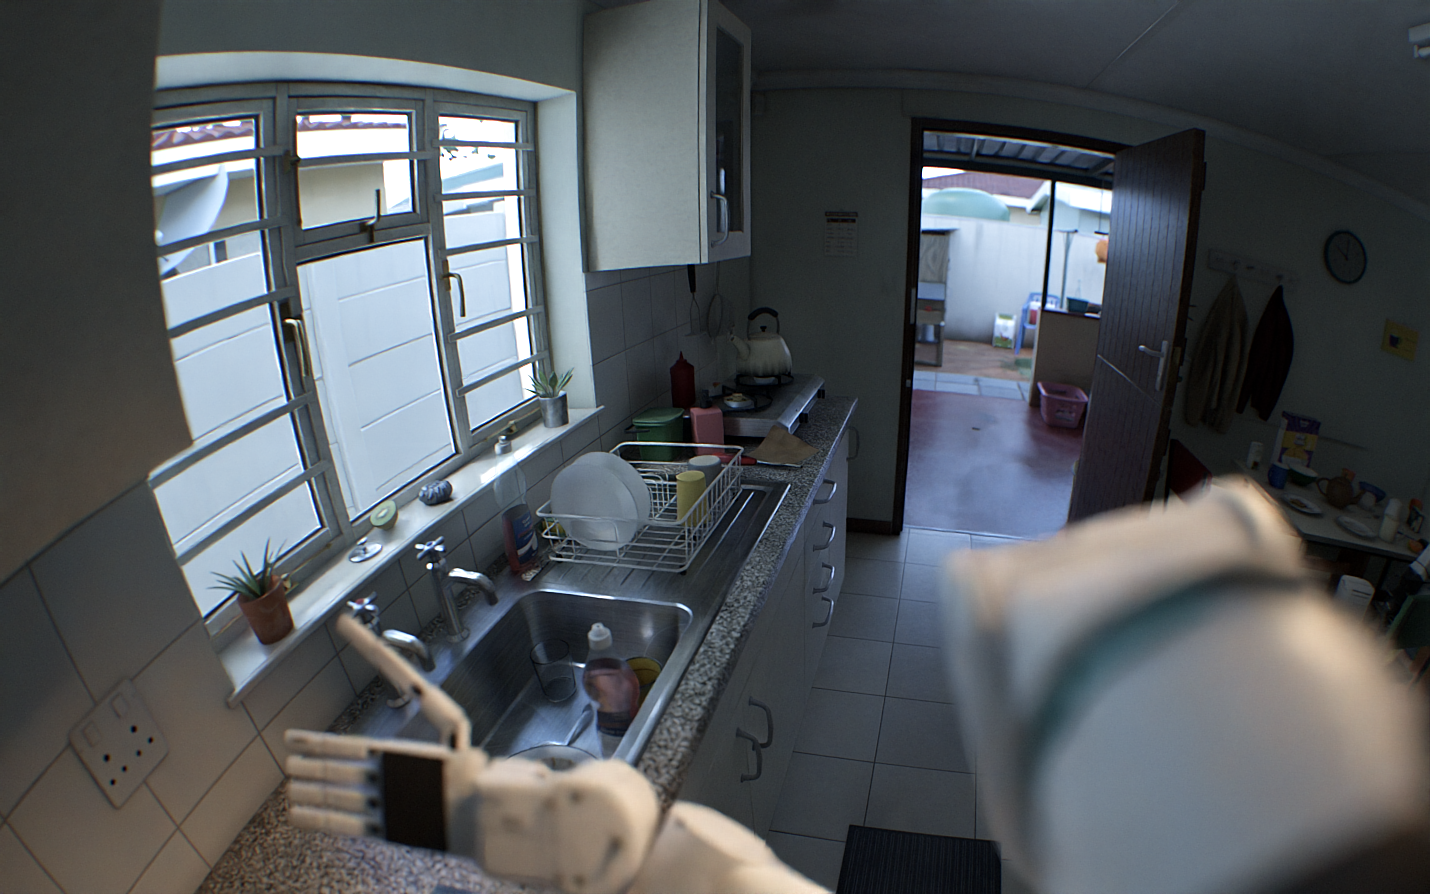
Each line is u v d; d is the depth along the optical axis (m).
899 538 3.353
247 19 0.331
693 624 1.084
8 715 0.263
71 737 0.352
